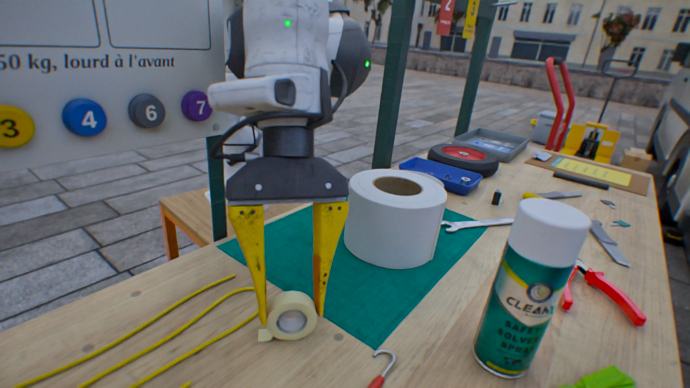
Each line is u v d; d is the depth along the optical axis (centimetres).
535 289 32.6
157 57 41.3
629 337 44.8
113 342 37.0
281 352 38.3
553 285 32.1
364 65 45.3
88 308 41.5
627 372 39.6
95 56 36.5
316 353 38.6
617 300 49.8
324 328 42.0
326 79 35.4
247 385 34.4
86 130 36.7
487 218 73.1
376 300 47.2
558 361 40.3
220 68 48.1
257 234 35.8
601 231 70.1
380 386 34.8
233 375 35.3
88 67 36.3
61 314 40.3
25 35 31.7
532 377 38.0
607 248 64.6
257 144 97.6
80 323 39.4
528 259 32.2
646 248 67.1
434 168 95.2
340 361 37.9
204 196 113.3
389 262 53.4
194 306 43.4
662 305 51.4
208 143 50.9
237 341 39.1
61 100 35.4
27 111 33.6
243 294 46.1
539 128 504.0
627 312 47.7
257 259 36.1
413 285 50.7
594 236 69.4
